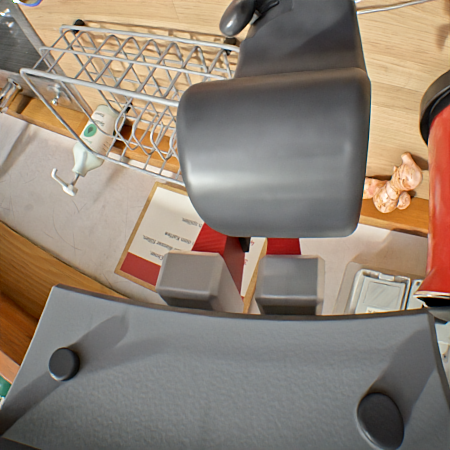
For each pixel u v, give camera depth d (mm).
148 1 388
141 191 685
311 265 68
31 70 401
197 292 68
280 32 83
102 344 52
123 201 678
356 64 69
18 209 703
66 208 688
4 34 837
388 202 457
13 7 493
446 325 379
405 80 341
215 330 52
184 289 69
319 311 67
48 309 59
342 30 77
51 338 54
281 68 75
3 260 604
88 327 55
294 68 74
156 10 397
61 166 750
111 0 409
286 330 50
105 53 519
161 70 502
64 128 751
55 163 758
